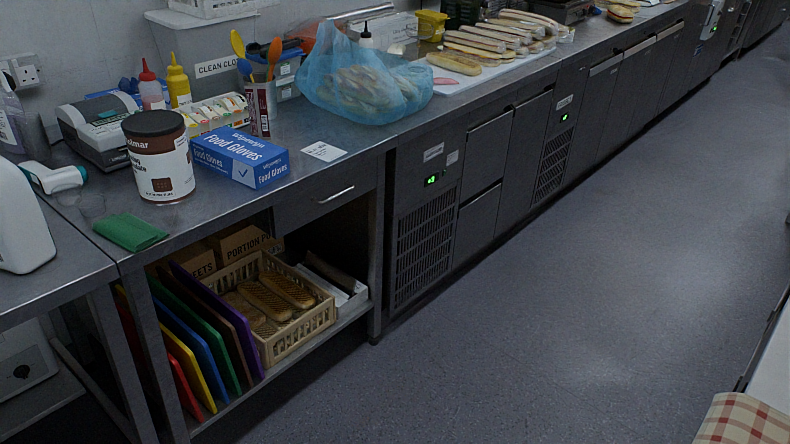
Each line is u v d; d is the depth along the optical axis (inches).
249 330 62.31
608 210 121.64
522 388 80.57
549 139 103.99
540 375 82.68
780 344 40.16
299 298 75.87
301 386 79.56
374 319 82.89
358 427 74.28
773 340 40.47
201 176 57.30
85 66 66.86
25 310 41.35
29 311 41.60
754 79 195.88
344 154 62.45
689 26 143.12
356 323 90.34
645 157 143.54
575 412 77.48
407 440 72.91
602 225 116.65
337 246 86.15
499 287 98.98
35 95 64.14
